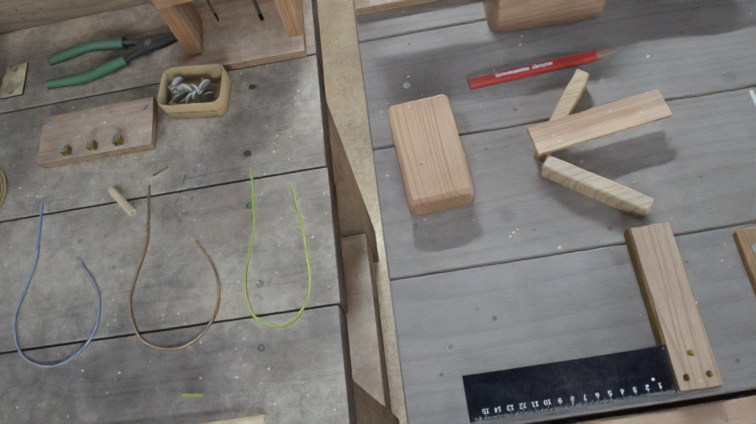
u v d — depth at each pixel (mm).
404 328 538
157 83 693
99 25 741
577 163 581
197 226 607
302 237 585
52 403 551
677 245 536
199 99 670
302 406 522
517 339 521
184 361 552
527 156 591
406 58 658
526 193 576
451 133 576
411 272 558
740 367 488
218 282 576
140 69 702
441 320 537
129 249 607
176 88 654
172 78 671
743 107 583
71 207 637
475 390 500
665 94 600
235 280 578
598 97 608
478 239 563
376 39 676
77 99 701
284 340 548
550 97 615
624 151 580
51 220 633
